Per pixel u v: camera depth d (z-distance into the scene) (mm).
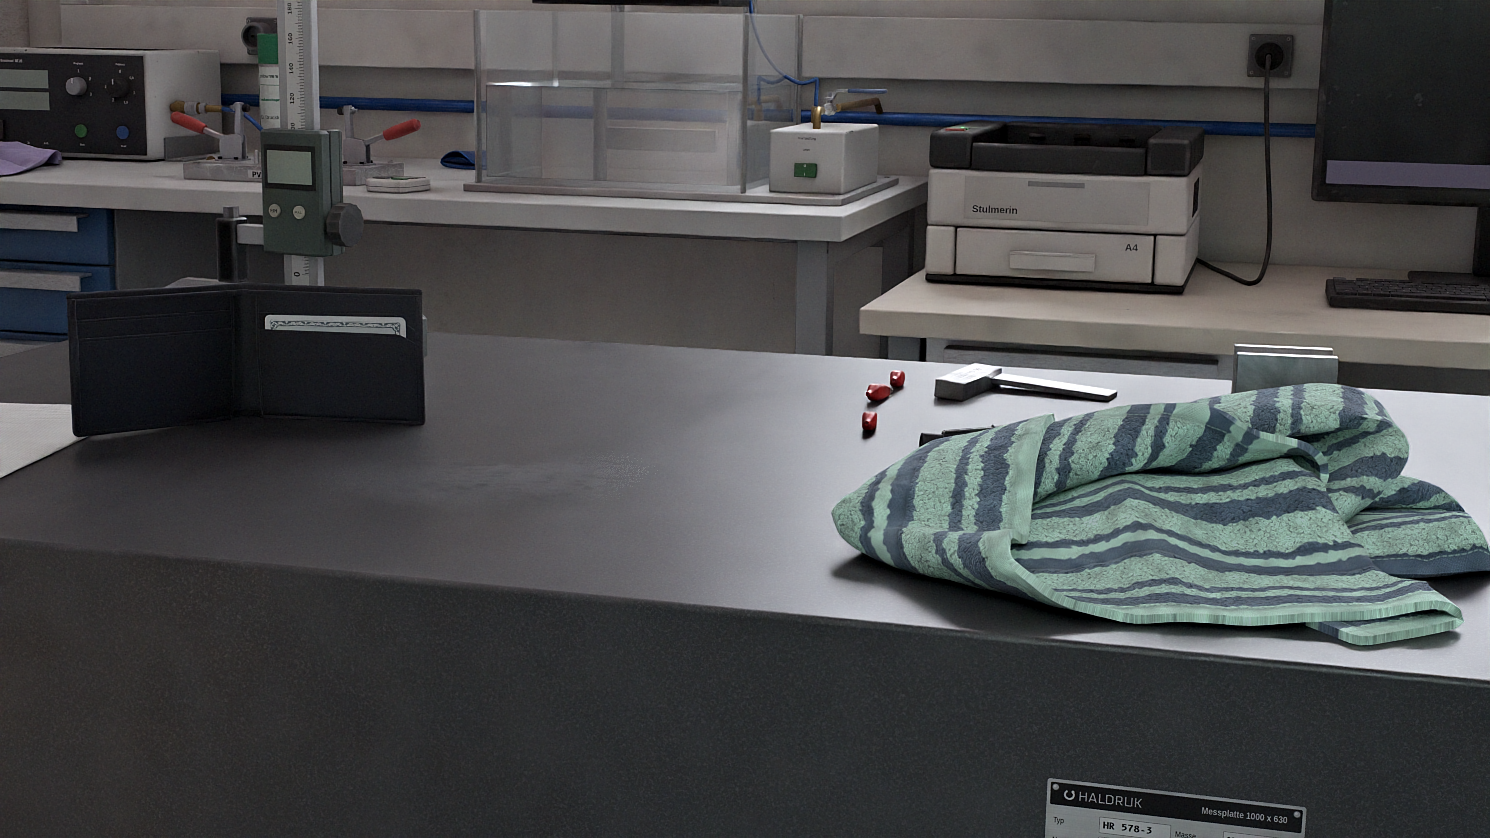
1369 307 2732
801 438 1166
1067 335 2603
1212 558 872
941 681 810
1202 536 887
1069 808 805
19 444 1107
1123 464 914
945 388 1289
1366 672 764
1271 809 783
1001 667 802
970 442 942
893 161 3374
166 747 917
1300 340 2525
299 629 886
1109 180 2832
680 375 1363
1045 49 3224
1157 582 842
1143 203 2825
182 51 3467
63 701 927
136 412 1150
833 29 3310
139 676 913
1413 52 2920
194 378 1173
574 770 862
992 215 2885
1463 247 3156
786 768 836
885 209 2950
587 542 930
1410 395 1330
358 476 1054
